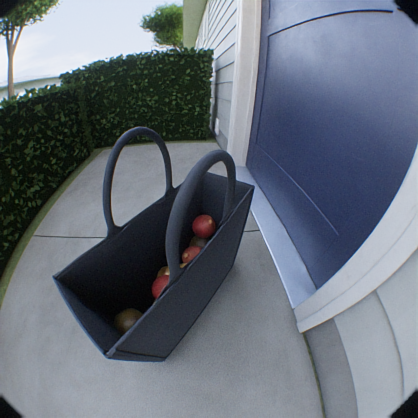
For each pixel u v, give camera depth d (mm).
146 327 167
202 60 1193
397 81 122
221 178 418
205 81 1334
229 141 1159
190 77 1294
